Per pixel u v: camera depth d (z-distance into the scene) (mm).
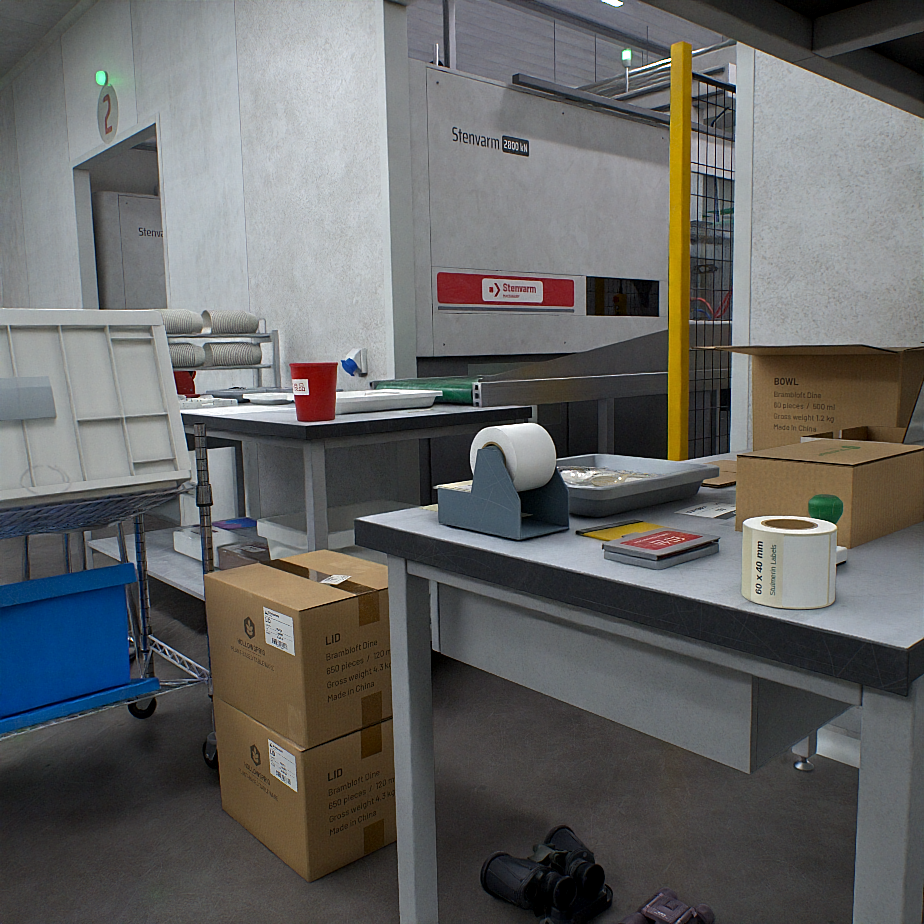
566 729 2173
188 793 1893
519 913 1467
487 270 3731
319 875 1576
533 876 1446
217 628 1732
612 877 1561
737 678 827
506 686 2458
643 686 915
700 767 1961
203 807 1833
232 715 1728
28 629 1814
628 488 1072
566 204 4030
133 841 1709
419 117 3420
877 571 810
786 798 1819
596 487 1054
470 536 1000
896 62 1193
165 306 6281
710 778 1910
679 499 1207
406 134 3125
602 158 4174
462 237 3620
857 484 899
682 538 893
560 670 1006
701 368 3433
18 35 5595
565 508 1013
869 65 1138
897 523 978
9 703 1775
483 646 1106
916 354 1449
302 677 1511
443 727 2199
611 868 1588
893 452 976
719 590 759
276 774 1607
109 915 1482
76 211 5620
